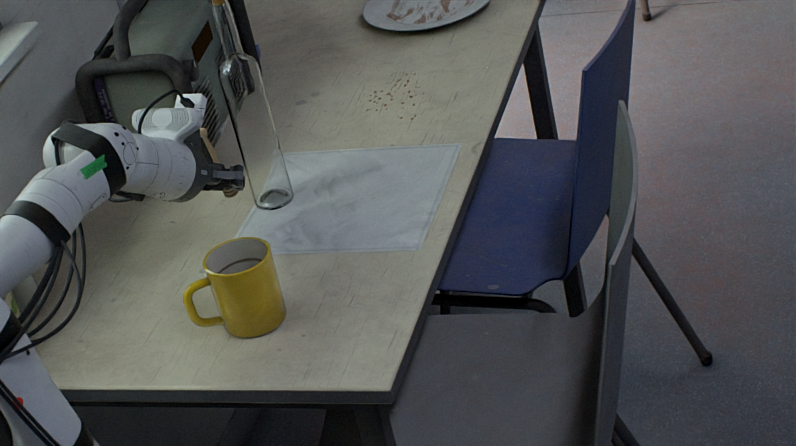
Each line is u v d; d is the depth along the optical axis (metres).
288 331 1.990
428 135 2.308
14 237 1.750
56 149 1.863
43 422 1.672
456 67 2.459
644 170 3.492
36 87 2.397
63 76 2.471
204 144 2.297
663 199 3.383
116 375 2.001
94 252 2.262
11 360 1.646
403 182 2.216
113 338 2.071
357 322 1.971
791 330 2.936
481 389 2.286
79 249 2.279
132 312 2.111
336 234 2.147
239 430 3.018
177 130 2.014
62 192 1.793
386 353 1.905
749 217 3.256
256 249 2.010
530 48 2.725
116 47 2.251
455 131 2.299
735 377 2.867
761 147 3.456
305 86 2.528
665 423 2.811
